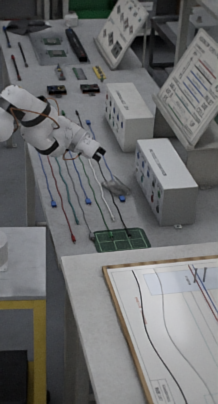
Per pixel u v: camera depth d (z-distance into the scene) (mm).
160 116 2872
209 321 1854
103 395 1643
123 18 3675
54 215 2380
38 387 2195
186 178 2331
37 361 2136
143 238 2280
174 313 1875
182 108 2616
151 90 3346
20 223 3764
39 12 6193
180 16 3311
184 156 2785
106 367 1718
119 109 2791
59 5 6279
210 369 1708
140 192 2534
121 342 1794
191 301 1920
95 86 3311
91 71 3522
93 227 2327
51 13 6303
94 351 1763
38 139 2009
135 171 2614
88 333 1817
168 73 4289
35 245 2207
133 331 1808
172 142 2887
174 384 1661
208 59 2587
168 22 4199
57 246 2226
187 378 1679
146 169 2457
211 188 2578
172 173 2356
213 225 2367
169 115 2676
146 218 2387
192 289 1965
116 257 2104
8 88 1910
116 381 1681
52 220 2353
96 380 1681
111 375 1697
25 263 2125
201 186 2580
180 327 1829
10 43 3812
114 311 1895
